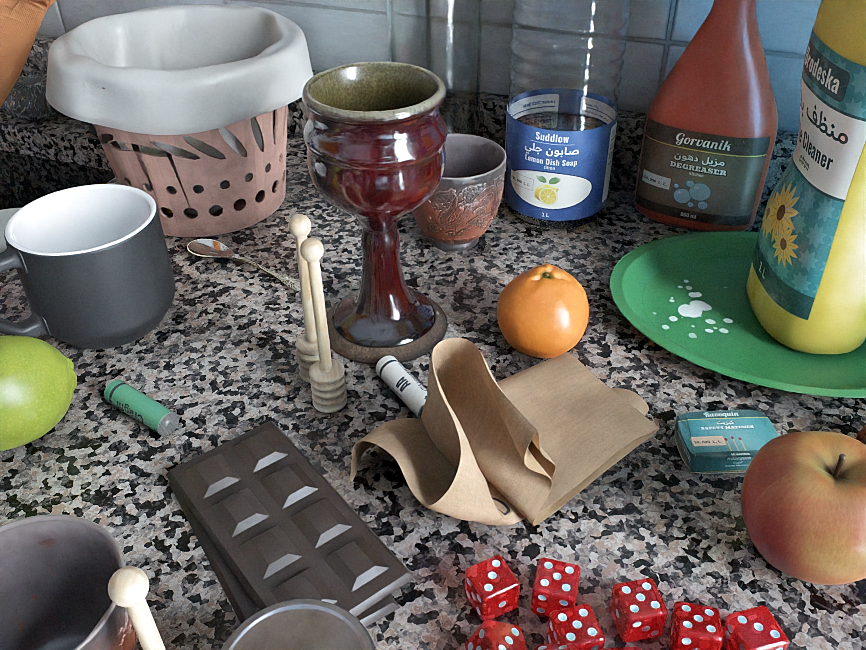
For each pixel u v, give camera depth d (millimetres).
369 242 495
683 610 348
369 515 416
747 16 551
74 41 590
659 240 600
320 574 375
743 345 518
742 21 552
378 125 420
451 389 432
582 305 498
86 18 834
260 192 691
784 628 362
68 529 331
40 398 433
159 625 367
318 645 305
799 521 345
